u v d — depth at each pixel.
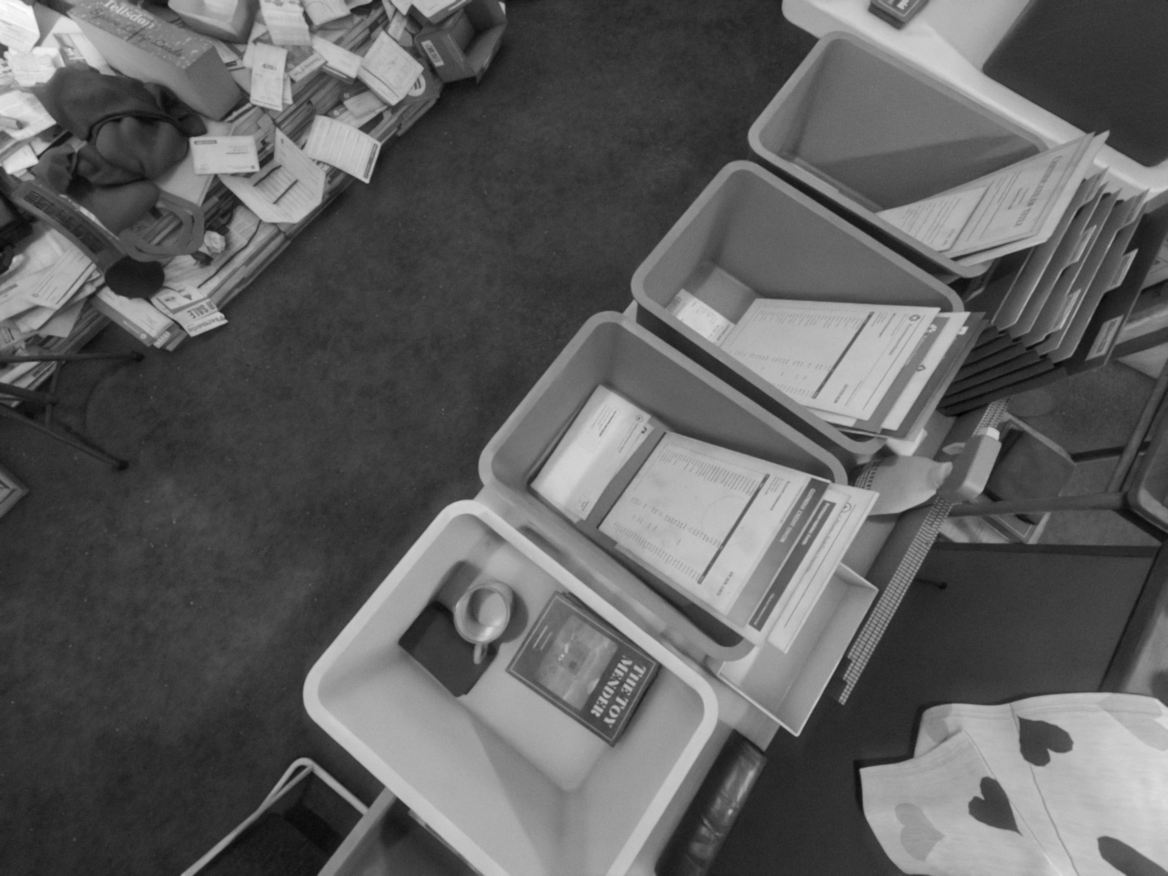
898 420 0.556
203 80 1.167
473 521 0.609
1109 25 0.609
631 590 0.523
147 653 1.184
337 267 1.440
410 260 1.452
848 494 0.521
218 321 1.352
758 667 0.701
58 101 1.100
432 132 1.561
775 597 0.502
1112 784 0.462
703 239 0.759
